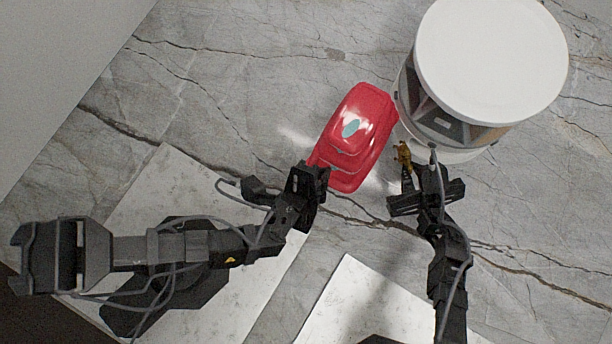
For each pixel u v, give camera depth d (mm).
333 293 1003
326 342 979
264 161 1086
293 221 750
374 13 1181
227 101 1120
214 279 998
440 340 619
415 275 1029
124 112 1110
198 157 1086
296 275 1026
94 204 1057
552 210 1067
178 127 1103
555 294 1023
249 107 1117
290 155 1090
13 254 1029
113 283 1002
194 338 978
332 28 1169
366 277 1012
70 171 1075
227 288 1003
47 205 1056
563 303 1018
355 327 987
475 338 985
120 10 1072
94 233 606
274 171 1081
